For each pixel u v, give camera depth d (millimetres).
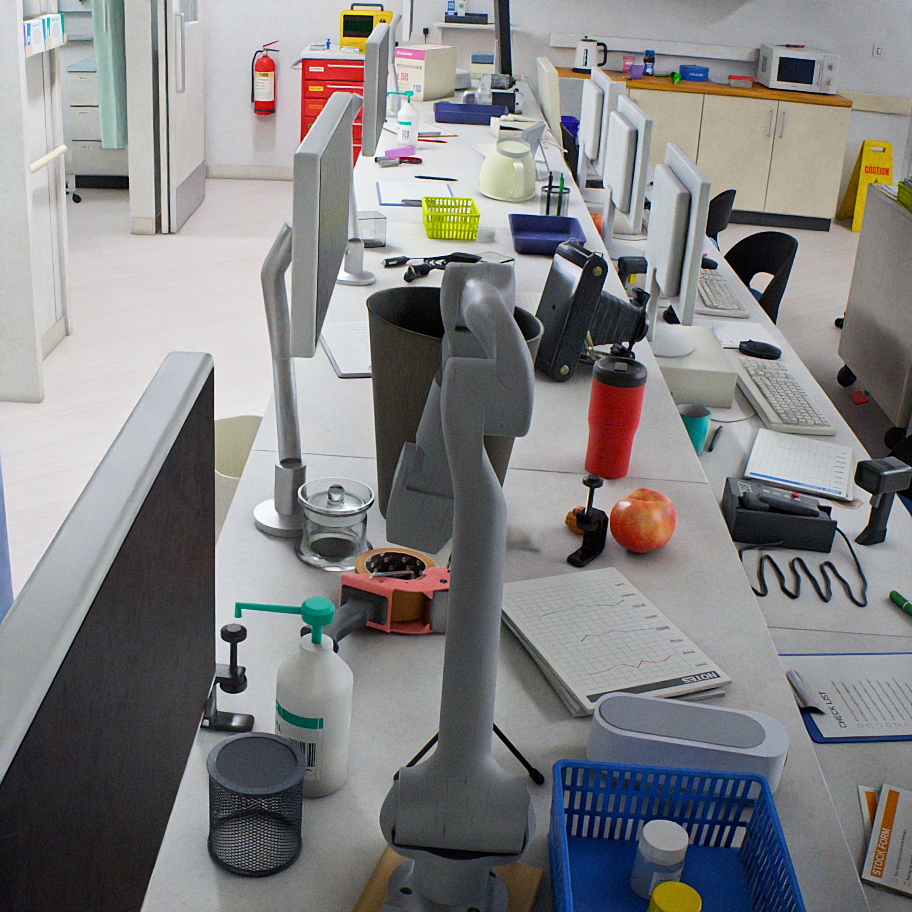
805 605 1967
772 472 2410
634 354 2245
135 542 532
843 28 7508
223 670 1268
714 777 1074
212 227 7462
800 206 7573
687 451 1928
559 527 1696
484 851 981
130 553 524
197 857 1116
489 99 5031
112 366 5268
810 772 1202
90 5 8313
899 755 1599
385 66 2636
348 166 1672
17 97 4349
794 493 2255
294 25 8206
